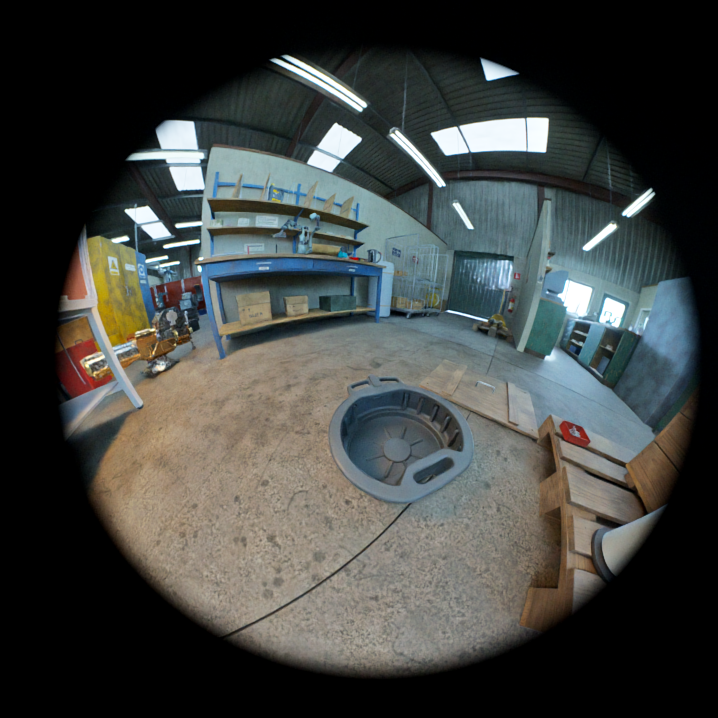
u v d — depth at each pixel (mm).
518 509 247
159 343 621
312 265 1326
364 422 613
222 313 1265
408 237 3018
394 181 3996
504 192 2213
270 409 621
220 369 852
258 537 178
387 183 4138
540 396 799
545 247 1045
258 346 1292
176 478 190
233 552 115
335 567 162
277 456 424
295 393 753
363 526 270
